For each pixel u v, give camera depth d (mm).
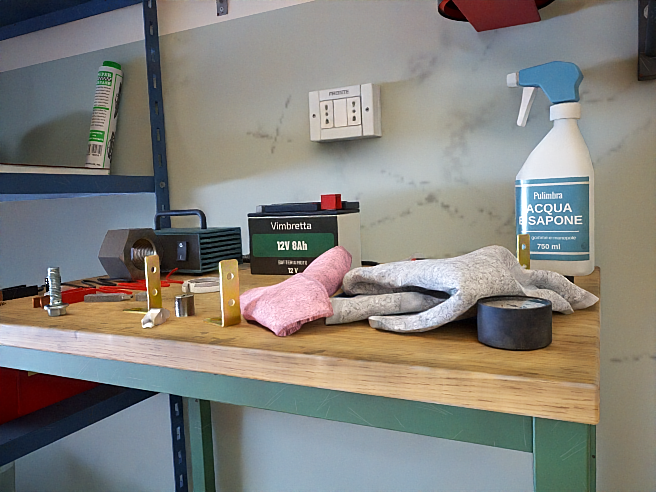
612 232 756
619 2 727
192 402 1069
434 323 410
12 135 1315
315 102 903
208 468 1083
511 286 411
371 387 367
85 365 532
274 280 759
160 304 570
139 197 1148
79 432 1303
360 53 898
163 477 1190
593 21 743
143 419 1202
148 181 1059
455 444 885
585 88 755
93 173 1027
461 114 834
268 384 435
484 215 832
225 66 1020
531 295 428
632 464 771
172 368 480
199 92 1053
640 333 752
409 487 929
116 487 1262
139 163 1139
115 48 1140
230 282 485
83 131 1205
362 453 964
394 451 935
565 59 763
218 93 1033
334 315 465
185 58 1060
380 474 952
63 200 1255
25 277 1342
